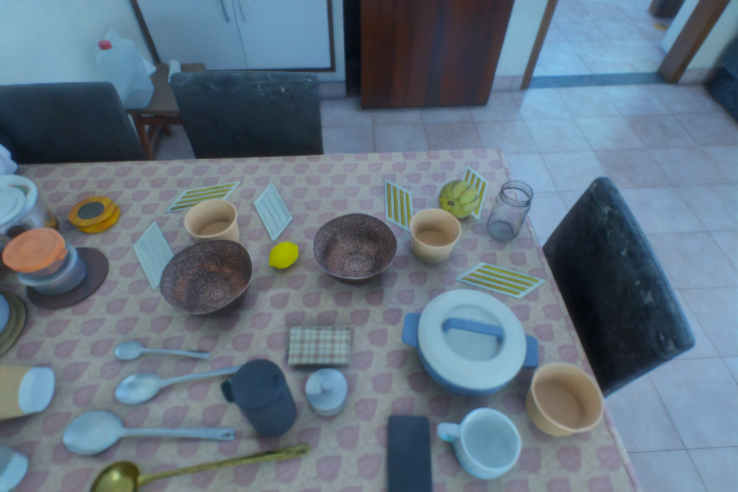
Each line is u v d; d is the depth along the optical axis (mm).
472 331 747
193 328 861
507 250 993
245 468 705
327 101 2650
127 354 823
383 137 2436
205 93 1145
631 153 2368
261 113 1187
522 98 2690
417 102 2544
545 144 2411
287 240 1004
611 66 2932
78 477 697
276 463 710
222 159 1179
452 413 763
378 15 2148
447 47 2309
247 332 856
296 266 958
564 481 700
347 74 2844
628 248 800
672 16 3392
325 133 2453
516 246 1000
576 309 930
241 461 691
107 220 1023
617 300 807
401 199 1086
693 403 1525
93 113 1121
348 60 2955
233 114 1187
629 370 761
